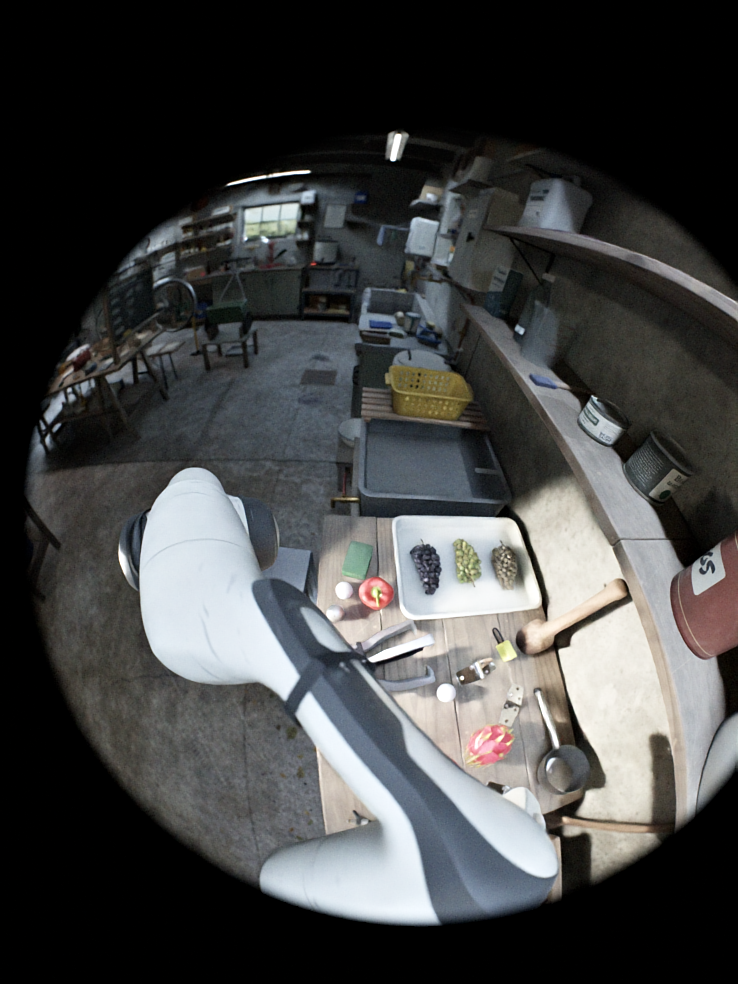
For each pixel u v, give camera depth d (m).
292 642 0.134
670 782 0.302
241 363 2.727
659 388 0.448
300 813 0.859
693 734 0.188
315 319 3.821
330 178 2.216
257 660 0.130
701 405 0.359
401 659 0.667
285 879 0.069
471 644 0.722
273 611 0.145
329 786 0.463
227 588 0.155
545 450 0.858
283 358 2.904
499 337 0.713
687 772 0.160
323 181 2.238
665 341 0.405
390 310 2.690
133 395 1.774
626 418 0.455
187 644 0.135
